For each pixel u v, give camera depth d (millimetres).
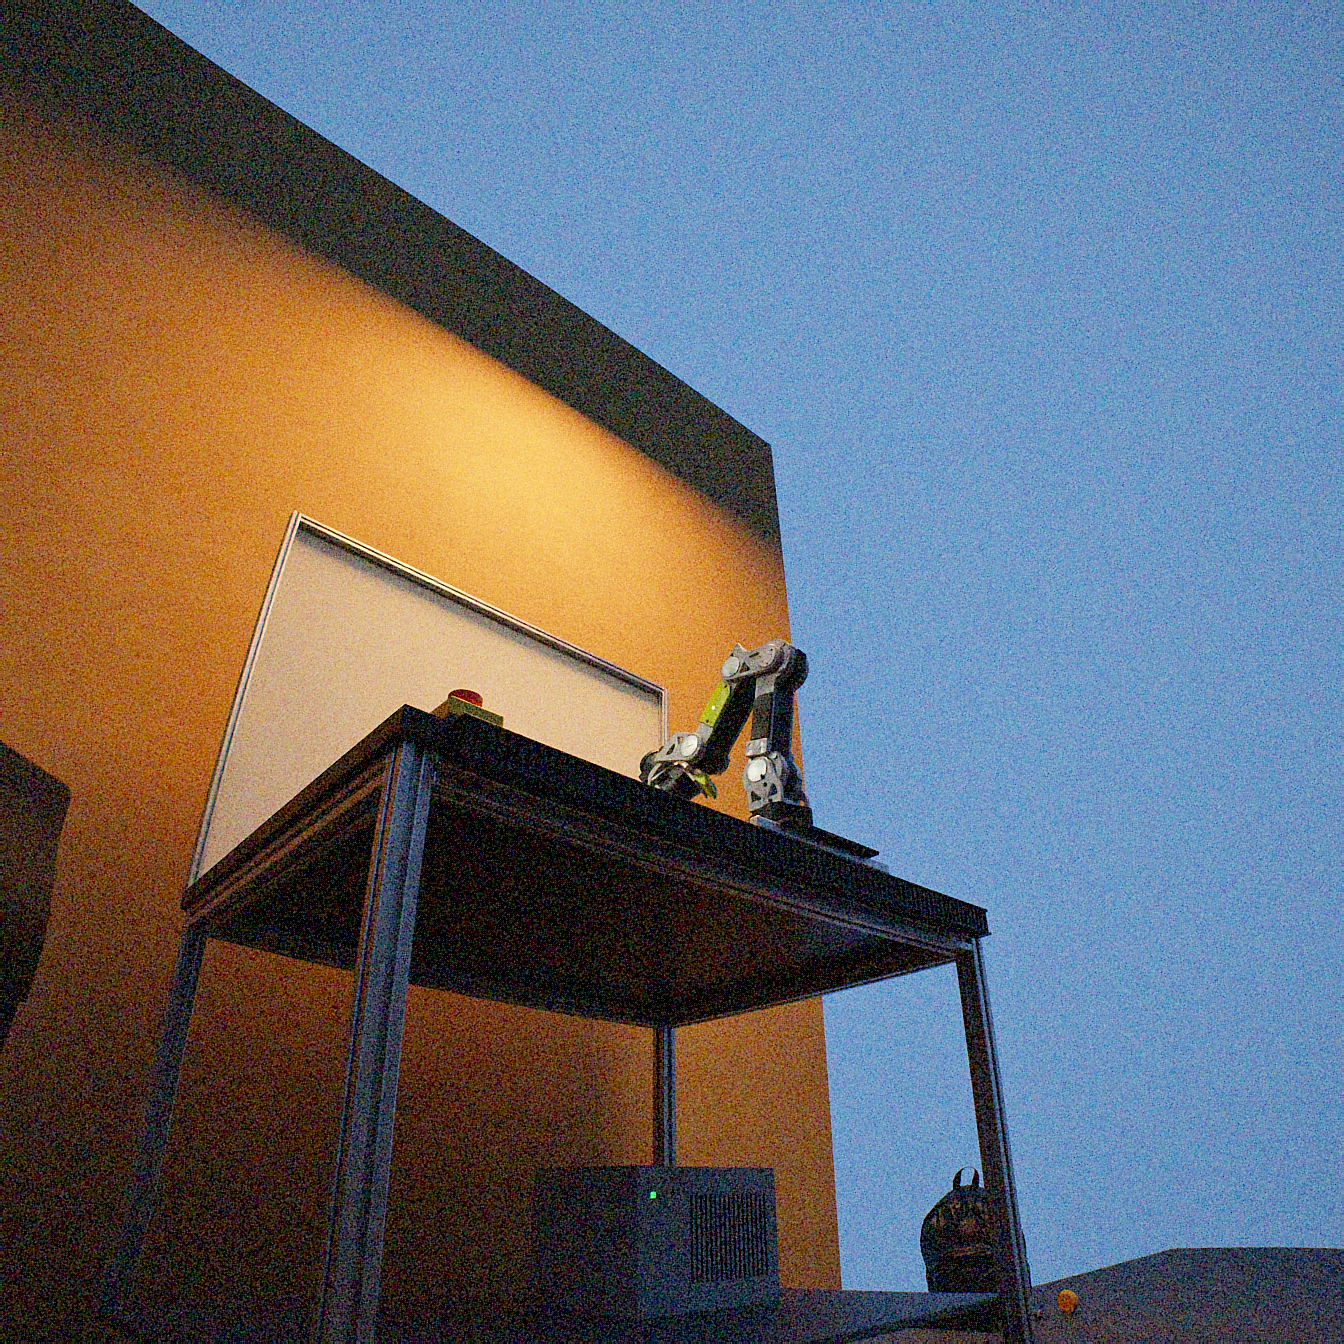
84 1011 1391
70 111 2127
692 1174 1227
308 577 1770
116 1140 1339
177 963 1257
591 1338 914
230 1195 1424
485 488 2705
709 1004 1797
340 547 1859
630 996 1770
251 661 1586
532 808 904
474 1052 1902
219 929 1317
